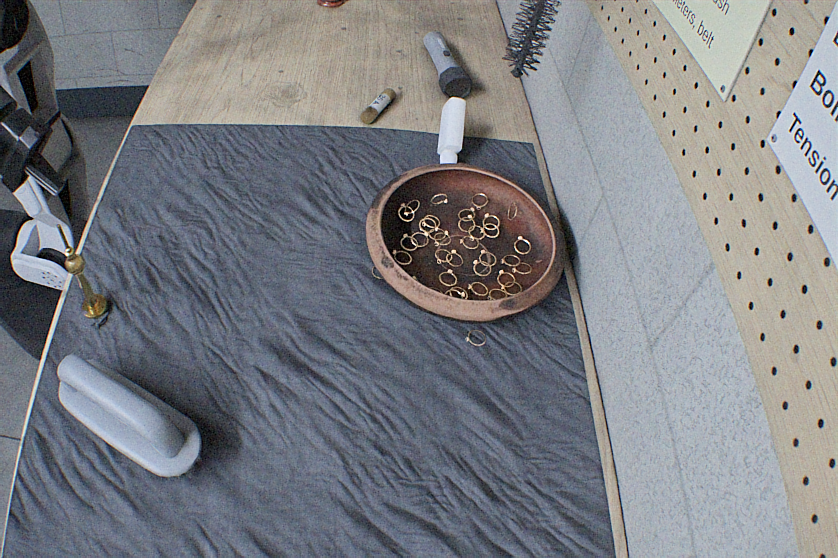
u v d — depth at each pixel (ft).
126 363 1.893
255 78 2.975
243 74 2.989
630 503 1.774
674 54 1.516
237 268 2.206
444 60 3.066
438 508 1.750
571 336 2.217
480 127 2.929
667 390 1.635
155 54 6.441
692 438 1.469
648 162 1.819
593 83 2.268
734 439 1.277
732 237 1.270
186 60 3.033
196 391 1.875
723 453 1.315
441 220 2.431
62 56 6.224
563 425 1.981
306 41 3.256
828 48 0.884
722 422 1.339
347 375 1.997
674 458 1.548
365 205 2.488
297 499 1.707
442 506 1.755
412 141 2.782
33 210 3.693
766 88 1.115
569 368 2.128
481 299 2.205
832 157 0.908
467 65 3.285
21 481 1.548
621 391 1.939
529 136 2.941
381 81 3.073
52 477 1.586
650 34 1.655
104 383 1.558
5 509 3.905
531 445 1.922
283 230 2.349
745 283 1.212
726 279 1.290
